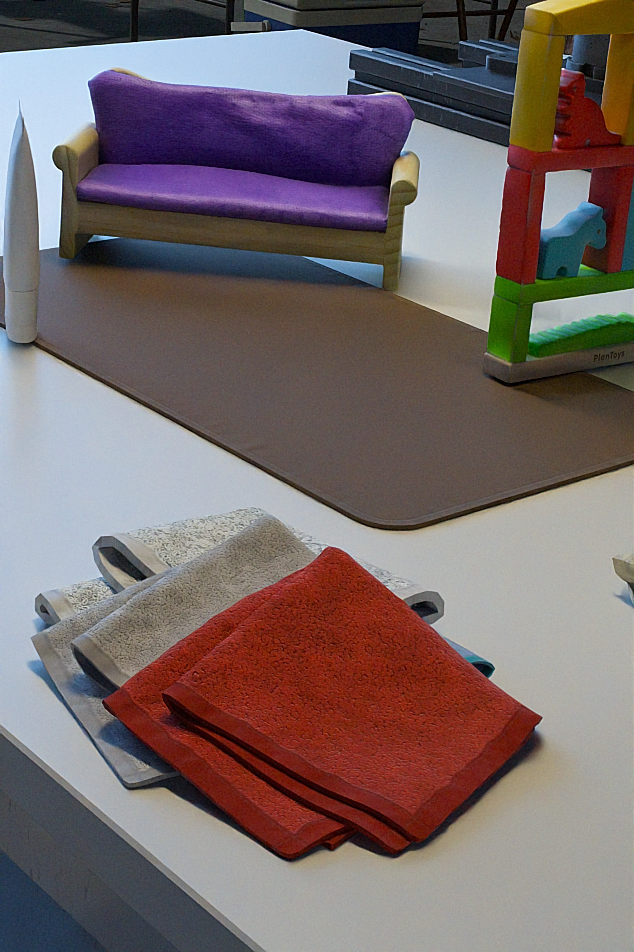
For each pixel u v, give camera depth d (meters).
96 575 0.717
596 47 1.418
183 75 1.626
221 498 0.791
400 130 1.101
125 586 0.672
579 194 1.317
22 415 0.865
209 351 0.955
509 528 0.780
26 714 0.618
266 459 0.827
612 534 0.781
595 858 0.561
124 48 1.728
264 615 0.624
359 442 0.852
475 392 0.922
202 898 0.531
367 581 0.643
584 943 0.522
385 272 1.067
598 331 0.963
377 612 0.635
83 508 0.773
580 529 0.783
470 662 0.649
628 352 0.978
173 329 0.984
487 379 0.941
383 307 1.040
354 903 0.533
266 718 0.594
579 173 1.376
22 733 0.607
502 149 1.433
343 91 1.603
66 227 1.070
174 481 0.805
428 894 0.539
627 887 0.548
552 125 0.888
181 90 1.103
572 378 0.950
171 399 0.888
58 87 1.549
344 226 1.058
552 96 0.881
